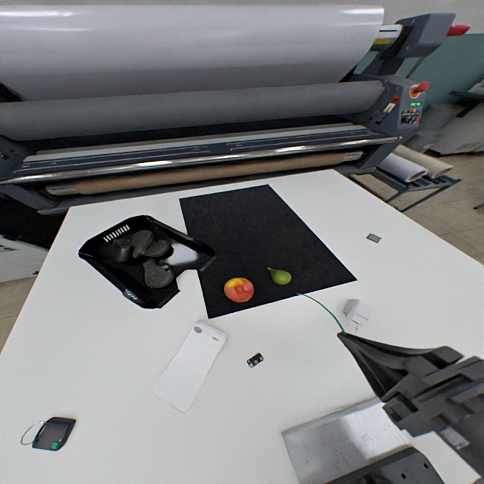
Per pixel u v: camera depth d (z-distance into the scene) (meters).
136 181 0.712
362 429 0.244
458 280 0.404
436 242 0.481
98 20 0.432
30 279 1.177
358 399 0.273
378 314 0.357
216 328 0.345
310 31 0.517
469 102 1.882
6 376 0.301
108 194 0.813
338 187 0.674
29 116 0.546
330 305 0.371
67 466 0.234
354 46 0.570
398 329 0.338
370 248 0.471
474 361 0.118
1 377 0.300
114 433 0.254
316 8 0.496
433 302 0.371
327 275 0.415
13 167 0.601
